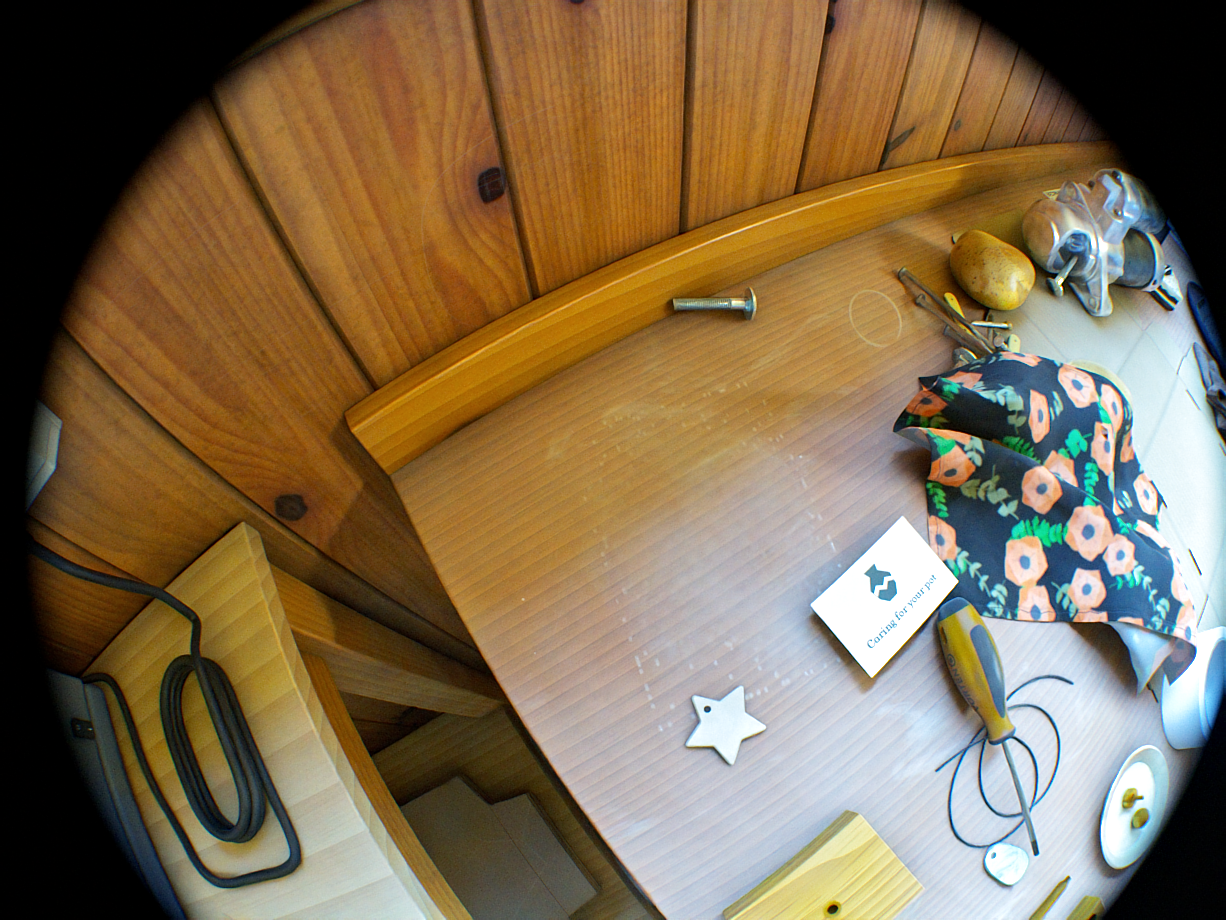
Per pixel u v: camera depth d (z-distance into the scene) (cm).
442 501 33.9
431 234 23.9
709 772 27.7
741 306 37.6
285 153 15.0
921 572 30.3
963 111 35.3
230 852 21.4
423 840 75.3
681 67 22.1
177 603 24.4
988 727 26.0
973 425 31.0
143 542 24.3
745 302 37.4
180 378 19.5
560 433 35.5
